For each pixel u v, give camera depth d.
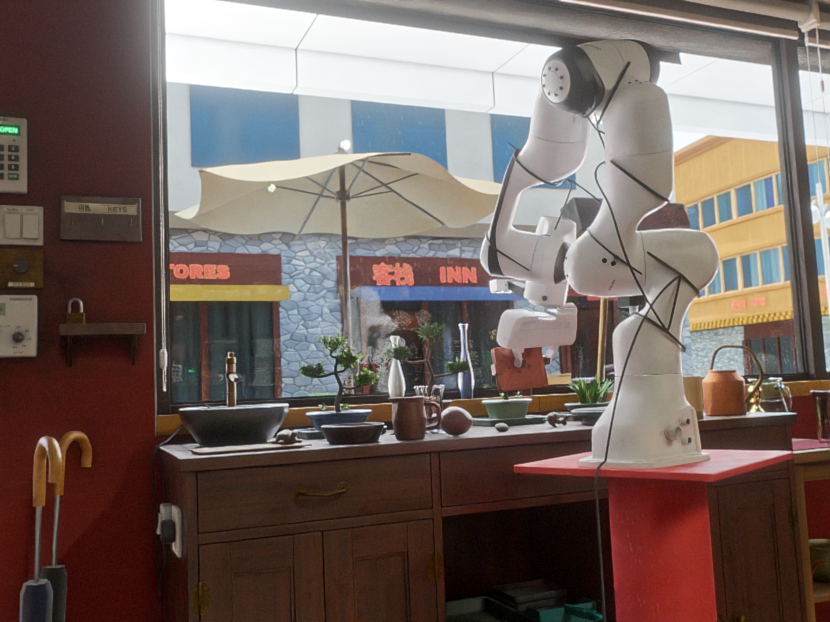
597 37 2.805
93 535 1.760
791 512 1.950
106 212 1.826
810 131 5.838
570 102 1.319
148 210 1.875
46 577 1.611
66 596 1.728
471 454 1.645
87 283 1.809
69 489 1.752
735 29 2.727
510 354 1.755
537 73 4.904
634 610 1.305
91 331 1.719
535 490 1.692
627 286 1.373
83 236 1.803
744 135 5.675
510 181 1.543
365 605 1.536
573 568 1.983
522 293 1.771
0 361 1.727
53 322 1.774
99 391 1.795
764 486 1.928
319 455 1.513
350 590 1.521
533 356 1.770
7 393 1.725
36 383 1.749
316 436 1.787
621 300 3.236
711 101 5.506
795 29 2.739
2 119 1.757
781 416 1.955
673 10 2.539
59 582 1.617
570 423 1.967
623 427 1.282
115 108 1.871
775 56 2.832
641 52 1.357
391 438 1.703
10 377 1.731
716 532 1.860
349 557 1.527
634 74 1.343
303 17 4.030
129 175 1.867
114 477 1.789
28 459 1.728
